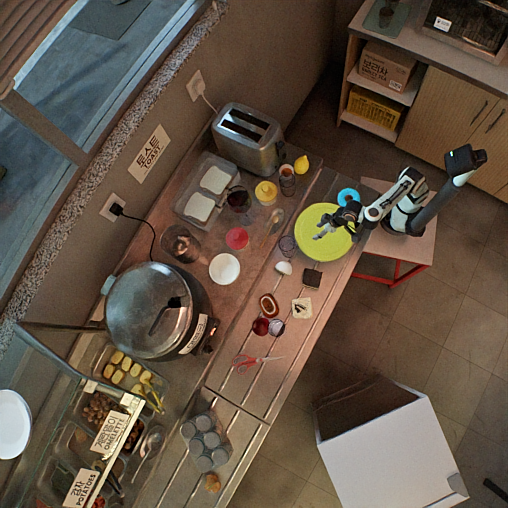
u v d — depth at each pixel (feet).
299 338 4.135
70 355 3.877
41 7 1.826
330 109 7.794
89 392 2.502
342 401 5.584
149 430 3.883
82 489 2.572
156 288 3.168
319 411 5.578
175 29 3.230
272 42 4.789
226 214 4.314
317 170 4.395
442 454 3.720
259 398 4.036
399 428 3.819
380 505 3.666
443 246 6.991
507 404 6.292
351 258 4.269
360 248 4.284
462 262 6.898
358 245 4.293
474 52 4.396
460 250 6.948
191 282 3.449
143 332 3.096
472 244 6.952
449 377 6.494
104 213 3.401
